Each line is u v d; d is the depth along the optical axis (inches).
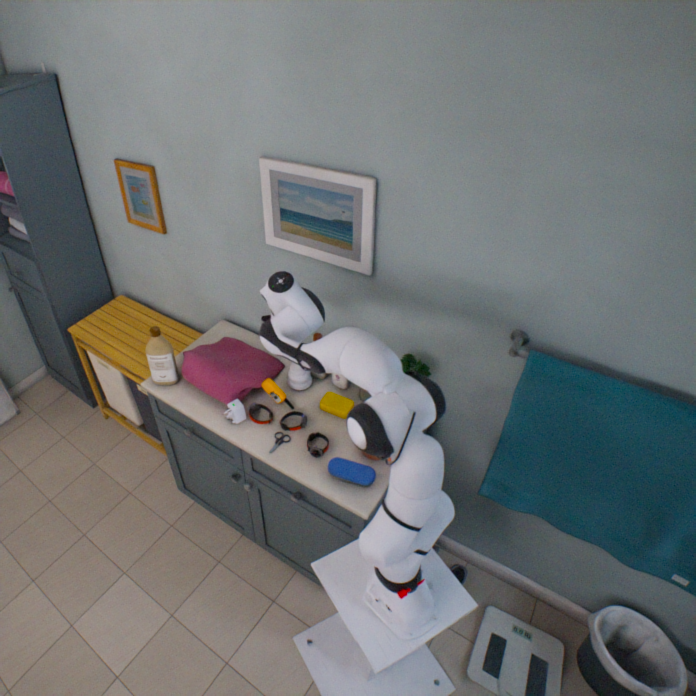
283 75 55.93
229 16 56.22
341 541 61.92
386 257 59.67
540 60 38.58
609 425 46.21
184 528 88.06
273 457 61.82
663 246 39.07
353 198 57.93
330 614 72.80
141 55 68.65
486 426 62.09
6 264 104.46
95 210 98.43
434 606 47.11
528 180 44.35
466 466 67.91
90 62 76.64
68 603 76.58
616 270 42.70
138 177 82.80
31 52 86.00
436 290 57.31
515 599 71.13
